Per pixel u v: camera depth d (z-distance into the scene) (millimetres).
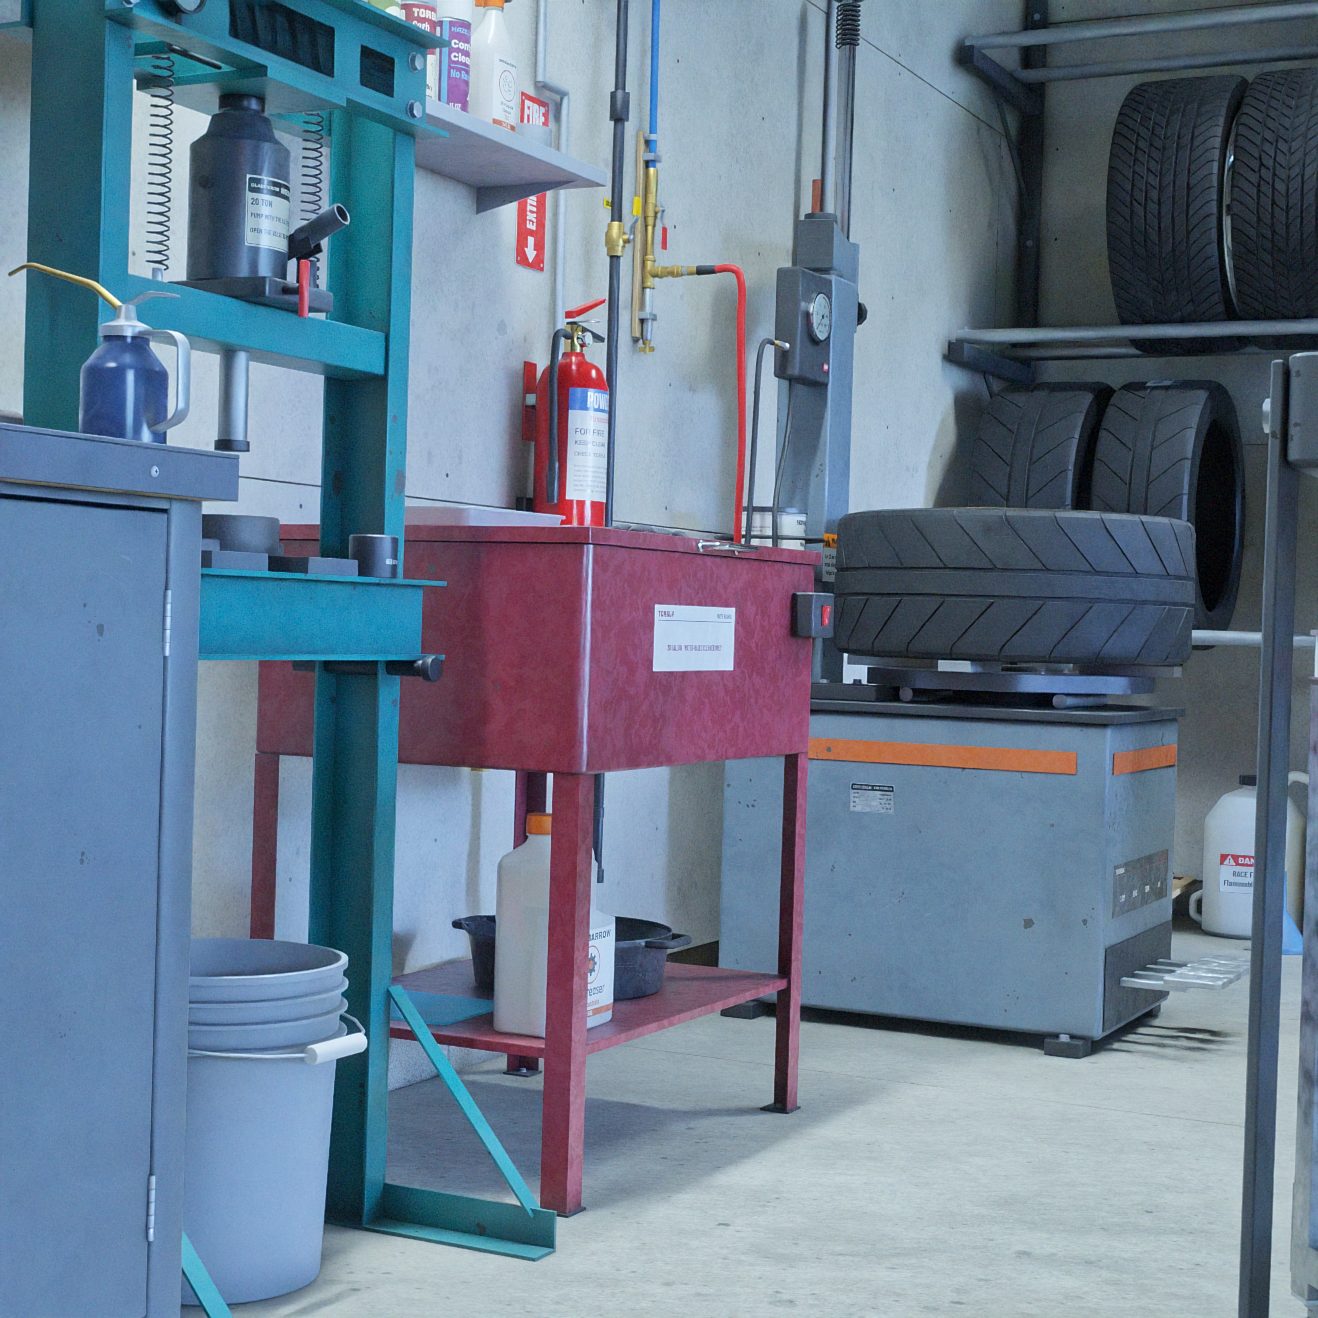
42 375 2285
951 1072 3838
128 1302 1975
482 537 2880
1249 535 6041
